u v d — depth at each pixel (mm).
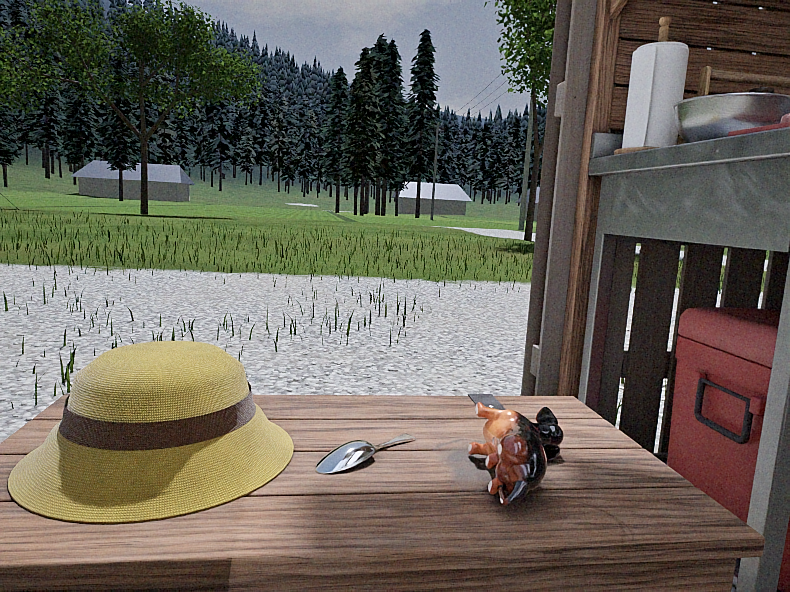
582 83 1376
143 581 448
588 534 516
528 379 1654
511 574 519
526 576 521
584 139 1379
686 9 1336
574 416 821
